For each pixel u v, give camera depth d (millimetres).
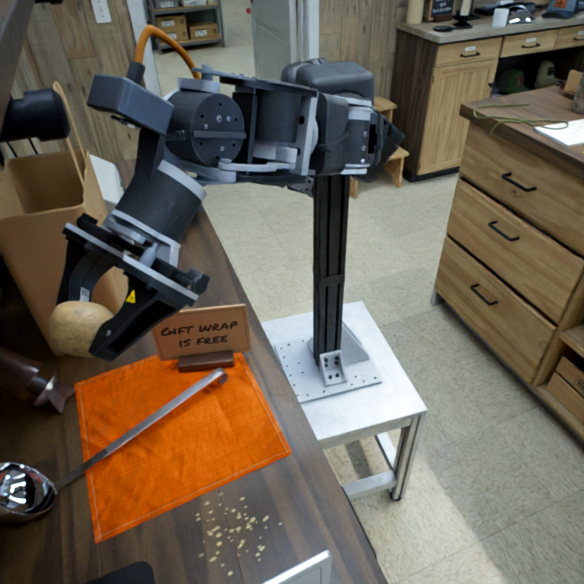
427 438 1654
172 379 730
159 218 349
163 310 343
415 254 2510
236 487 593
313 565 332
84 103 2449
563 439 1637
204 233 1055
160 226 351
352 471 1566
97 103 316
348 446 1638
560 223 1379
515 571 1322
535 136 1376
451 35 2505
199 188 365
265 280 2372
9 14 405
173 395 705
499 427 1681
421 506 1470
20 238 635
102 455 622
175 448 637
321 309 1129
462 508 1462
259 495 585
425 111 2781
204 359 738
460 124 2920
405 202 2942
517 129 1421
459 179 1762
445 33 2536
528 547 1370
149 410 687
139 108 313
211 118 362
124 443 633
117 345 349
